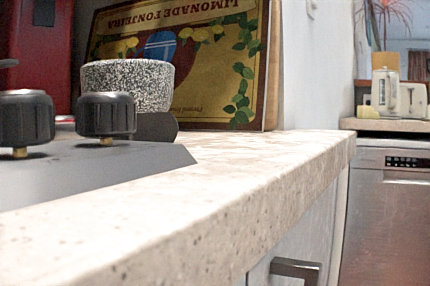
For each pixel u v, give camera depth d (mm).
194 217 120
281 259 275
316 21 1019
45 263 73
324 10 1146
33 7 558
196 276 119
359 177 1422
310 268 256
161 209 122
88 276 76
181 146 227
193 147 321
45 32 585
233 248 145
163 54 606
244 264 157
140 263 92
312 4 917
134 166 180
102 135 203
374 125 1360
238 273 151
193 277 117
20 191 120
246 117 521
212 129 544
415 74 6808
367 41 3315
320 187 303
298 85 640
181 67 585
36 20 562
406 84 1607
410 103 1601
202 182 168
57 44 607
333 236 1501
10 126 145
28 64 567
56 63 610
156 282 98
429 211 1279
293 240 331
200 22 578
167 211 120
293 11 608
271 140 391
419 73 6751
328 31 1206
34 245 83
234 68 539
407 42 6919
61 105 627
